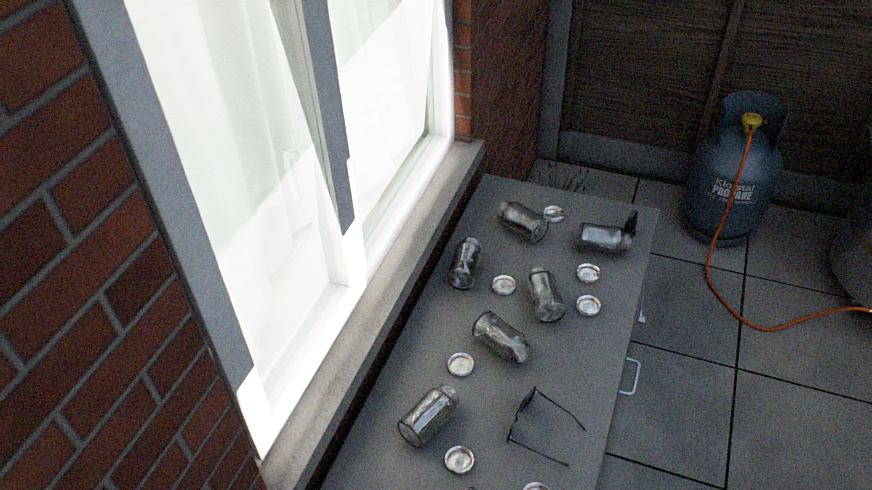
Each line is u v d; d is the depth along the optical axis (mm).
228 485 1165
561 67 2894
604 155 3144
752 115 2505
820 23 2470
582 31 2806
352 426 1585
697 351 2431
